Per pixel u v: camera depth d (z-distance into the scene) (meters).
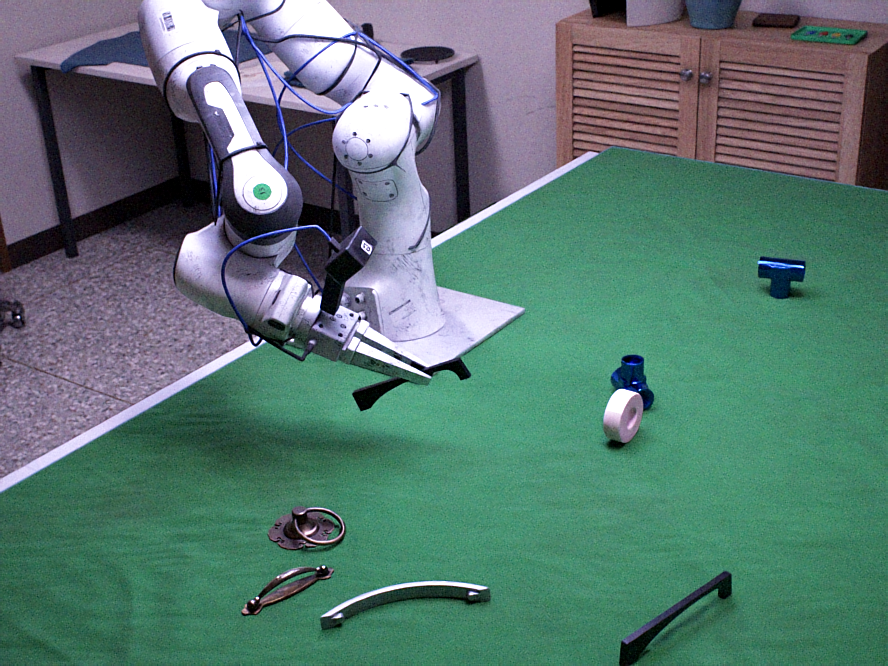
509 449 1.727
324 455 1.736
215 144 1.629
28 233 4.829
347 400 1.871
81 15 4.805
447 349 1.984
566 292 2.176
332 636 1.395
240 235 1.620
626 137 3.657
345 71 1.885
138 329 4.282
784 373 1.882
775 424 1.753
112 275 4.712
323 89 1.911
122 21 4.969
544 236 2.409
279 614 1.433
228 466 1.722
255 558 1.531
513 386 1.886
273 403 1.874
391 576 1.486
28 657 1.387
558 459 1.698
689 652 1.344
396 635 1.391
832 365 1.898
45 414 3.782
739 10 3.665
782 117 3.365
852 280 2.165
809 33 3.354
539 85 4.175
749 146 3.445
